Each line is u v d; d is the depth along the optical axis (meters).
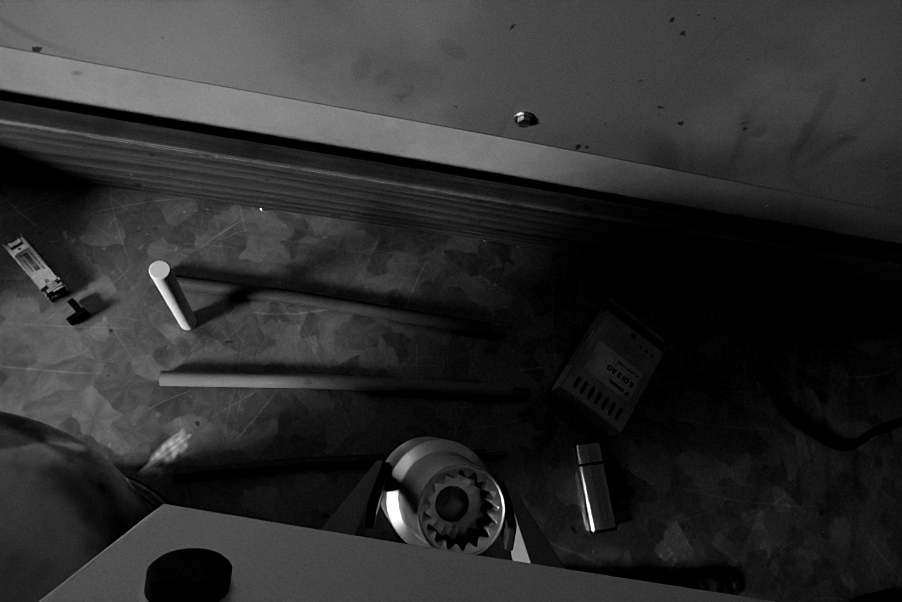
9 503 0.188
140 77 0.372
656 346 0.506
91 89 0.384
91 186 0.442
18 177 0.431
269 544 0.052
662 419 0.493
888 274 0.541
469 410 0.455
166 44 0.318
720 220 0.491
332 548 0.053
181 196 0.454
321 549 0.052
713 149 0.389
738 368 0.529
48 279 0.404
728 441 0.501
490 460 0.445
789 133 0.370
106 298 0.418
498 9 0.288
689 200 0.489
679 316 0.532
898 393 0.564
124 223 0.439
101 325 0.411
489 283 0.497
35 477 0.197
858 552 0.495
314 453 0.416
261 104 0.393
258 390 0.422
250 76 0.339
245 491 0.397
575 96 0.346
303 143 0.433
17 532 0.184
